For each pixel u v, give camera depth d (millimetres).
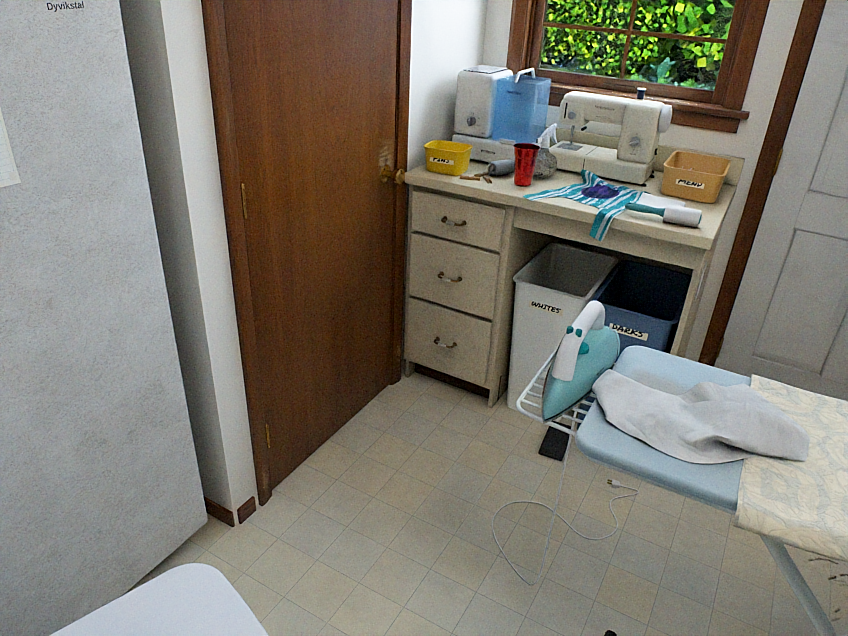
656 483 988
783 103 2104
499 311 2328
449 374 2577
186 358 1732
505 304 2346
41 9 1080
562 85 2473
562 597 1802
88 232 1283
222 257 1610
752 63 2101
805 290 2323
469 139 2371
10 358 1210
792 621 1752
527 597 1798
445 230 2277
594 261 2545
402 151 2210
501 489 2170
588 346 1178
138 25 1312
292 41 1610
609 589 1830
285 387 2013
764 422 1023
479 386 2620
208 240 1552
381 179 2160
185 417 1682
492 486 2181
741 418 1027
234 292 1679
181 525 1787
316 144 1811
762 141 2195
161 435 1622
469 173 2269
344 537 1962
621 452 1007
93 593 1563
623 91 2408
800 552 1970
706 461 991
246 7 1449
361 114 1960
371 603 1762
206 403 1774
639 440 1034
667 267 2551
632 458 995
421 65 2184
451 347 2447
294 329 1969
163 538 1735
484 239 2211
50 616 1463
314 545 1930
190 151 1427
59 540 1428
